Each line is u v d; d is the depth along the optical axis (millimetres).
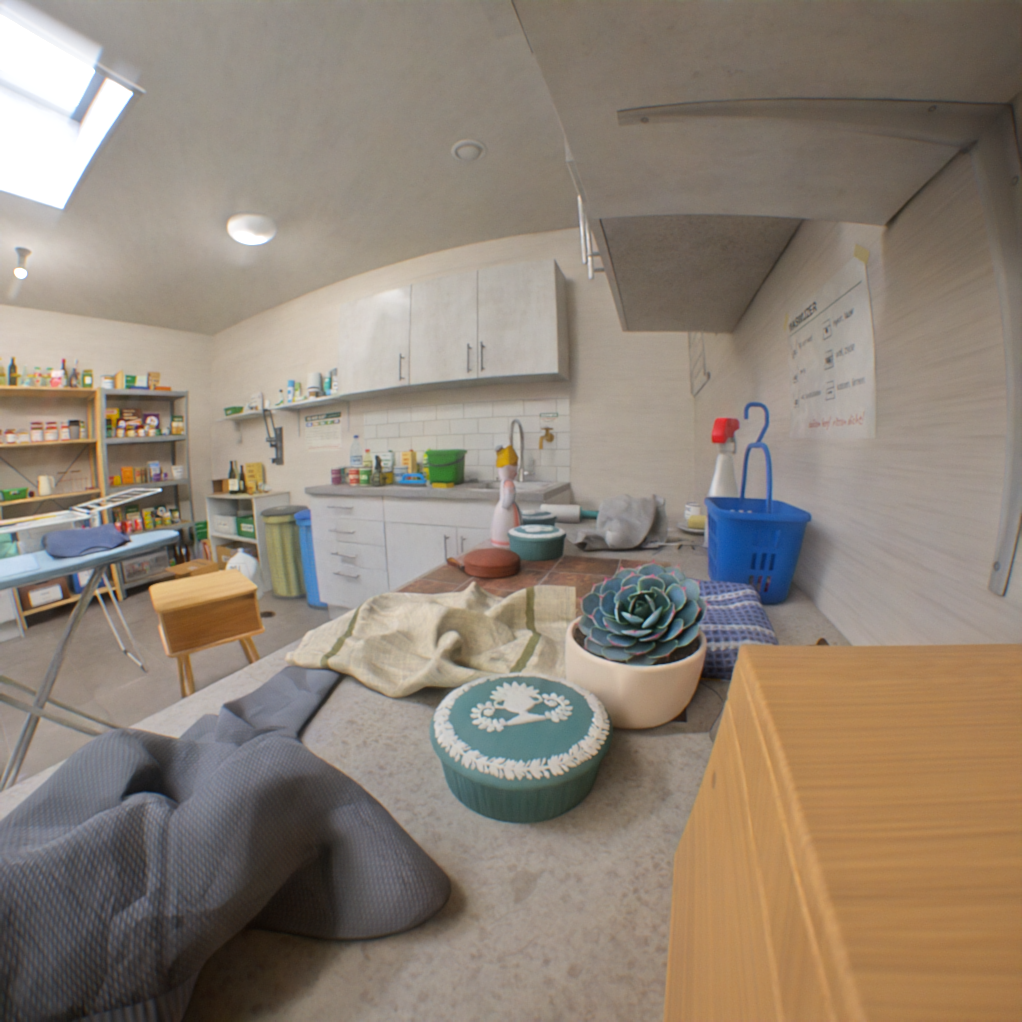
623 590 303
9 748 787
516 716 212
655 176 244
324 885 118
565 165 1470
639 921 113
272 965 85
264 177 1319
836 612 376
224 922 76
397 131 1192
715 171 222
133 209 1214
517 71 902
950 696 68
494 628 400
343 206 1719
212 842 94
